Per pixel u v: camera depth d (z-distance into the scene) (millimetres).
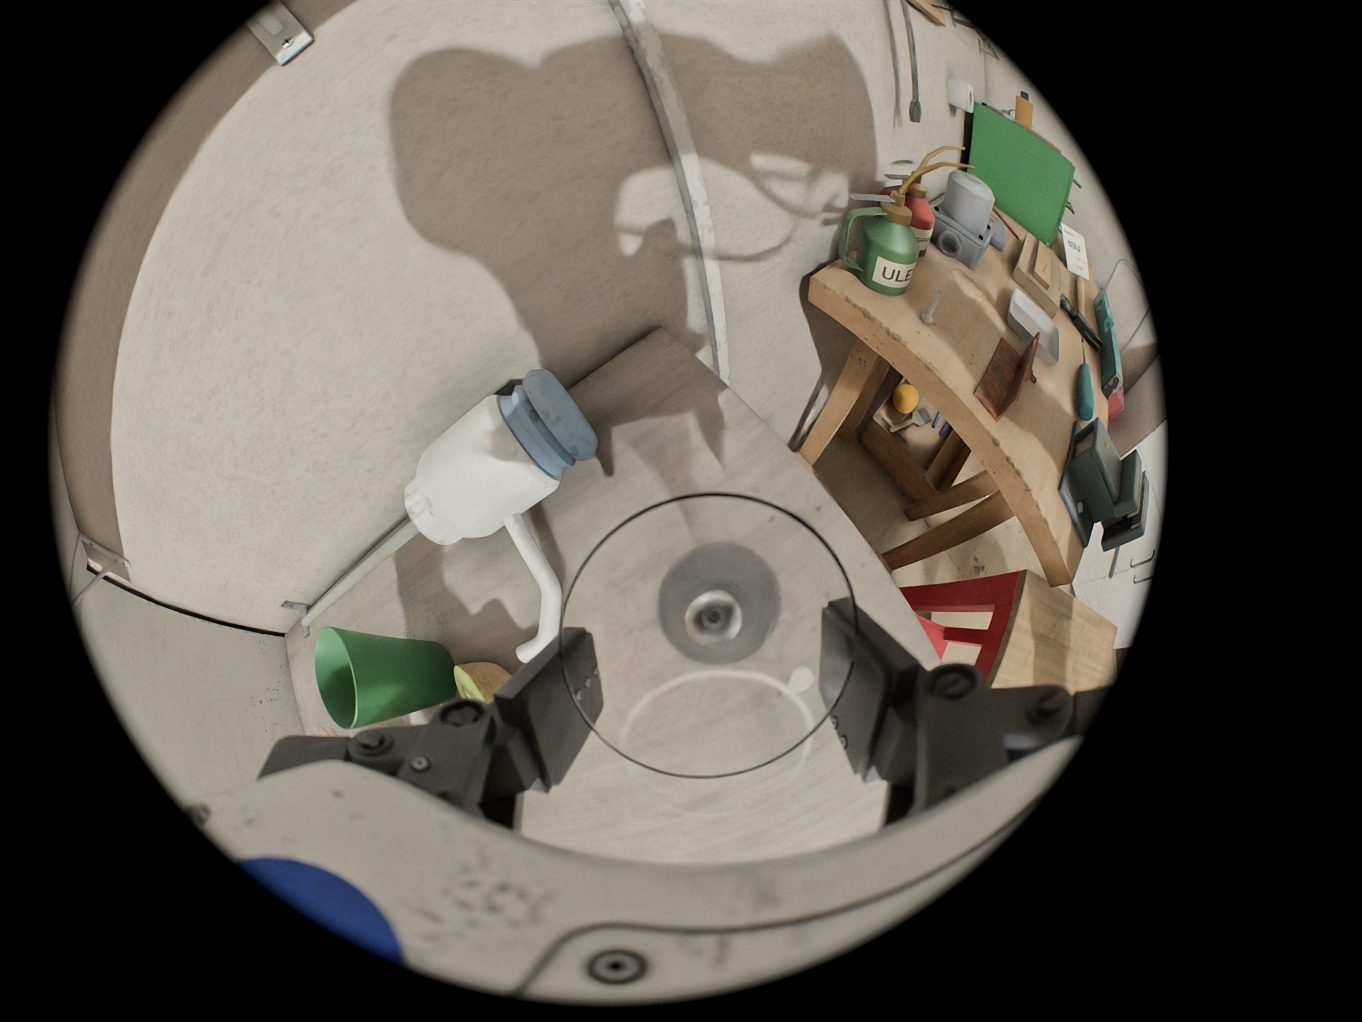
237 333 98
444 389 225
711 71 107
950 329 202
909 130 154
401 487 271
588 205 171
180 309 55
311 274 112
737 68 105
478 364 225
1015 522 482
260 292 96
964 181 125
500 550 233
